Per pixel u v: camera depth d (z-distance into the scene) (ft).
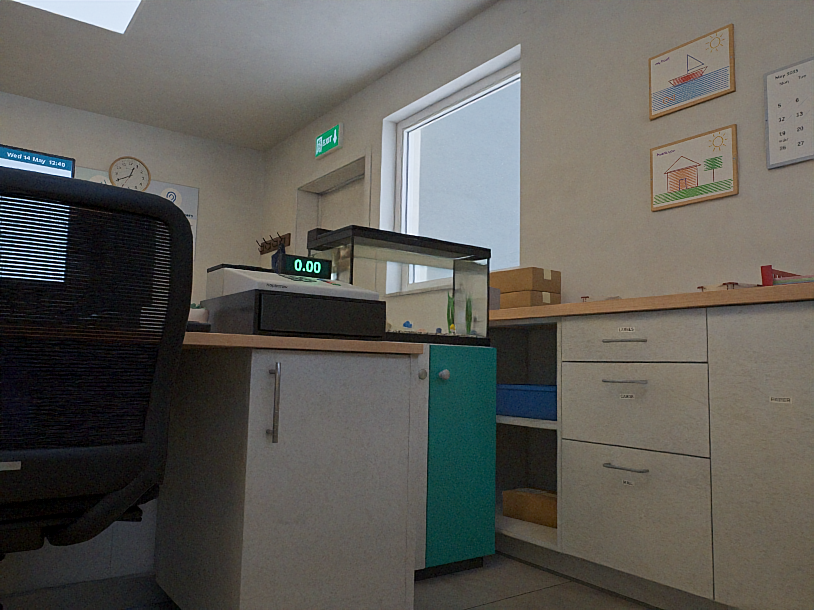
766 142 6.765
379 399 5.034
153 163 16.441
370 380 4.997
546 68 9.529
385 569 4.956
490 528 7.087
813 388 4.852
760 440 5.136
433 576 6.785
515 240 15.267
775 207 6.682
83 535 3.433
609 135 8.492
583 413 6.578
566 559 6.868
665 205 7.681
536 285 8.204
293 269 5.677
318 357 4.744
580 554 6.470
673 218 7.631
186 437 5.478
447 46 11.589
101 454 3.480
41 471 3.292
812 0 6.546
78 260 3.381
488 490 7.109
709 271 7.213
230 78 13.625
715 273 7.154
